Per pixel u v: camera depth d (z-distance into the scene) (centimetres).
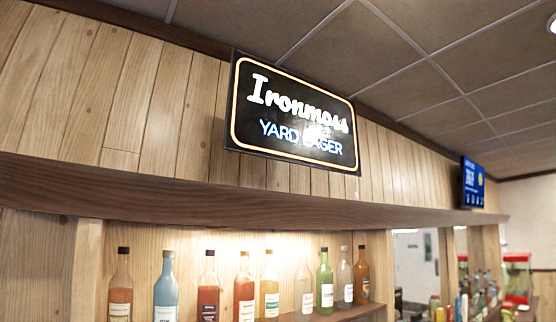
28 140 66.9
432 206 208.8
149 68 95.6
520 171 349.6
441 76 132.3
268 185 115.5
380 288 114.3
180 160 95.4
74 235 68.1
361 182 154.5
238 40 115.1
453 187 251.4
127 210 58.2
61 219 66.9
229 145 71.1
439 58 117.4
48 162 47.1
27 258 58.9
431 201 209.4
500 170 345.3
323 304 99.6
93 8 84.4
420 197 197.8
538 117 165.9
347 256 131.0
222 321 87.5
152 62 96.8
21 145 65.4
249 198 73.9
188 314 81.6
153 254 80.4
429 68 126.5
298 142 86.1
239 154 110.8
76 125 76.6
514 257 254.0
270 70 86.5
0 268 55.1
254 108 78.9
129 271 74.8
